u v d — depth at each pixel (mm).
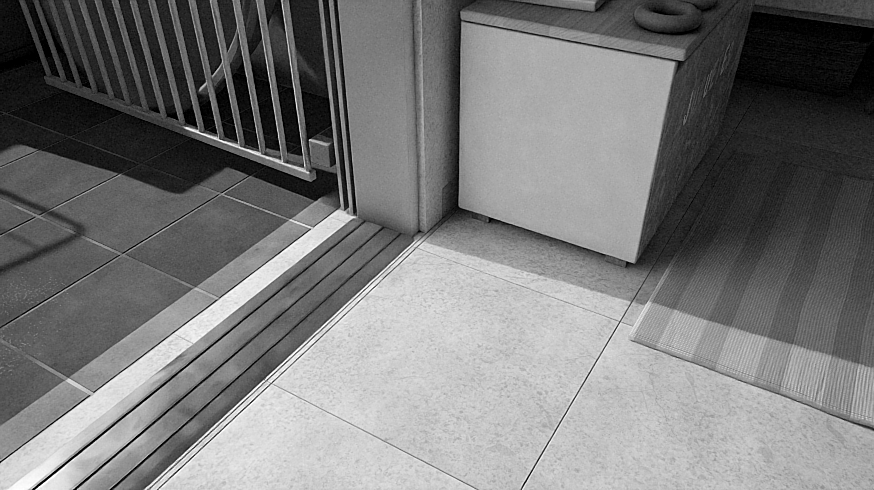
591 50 1074
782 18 1956
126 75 1876
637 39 1031
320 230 1379
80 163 1601
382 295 1217
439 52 1202
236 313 1179
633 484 910
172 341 1130
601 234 1237
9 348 1122
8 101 1869
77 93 1770
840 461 938
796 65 1854
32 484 915
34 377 1071
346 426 988
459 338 1129
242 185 1519
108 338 1137
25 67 2057
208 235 1368
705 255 1287
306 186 1514
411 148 1250
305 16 1780
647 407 1012
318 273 1262
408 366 1080
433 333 1139
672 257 1299
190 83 1497
